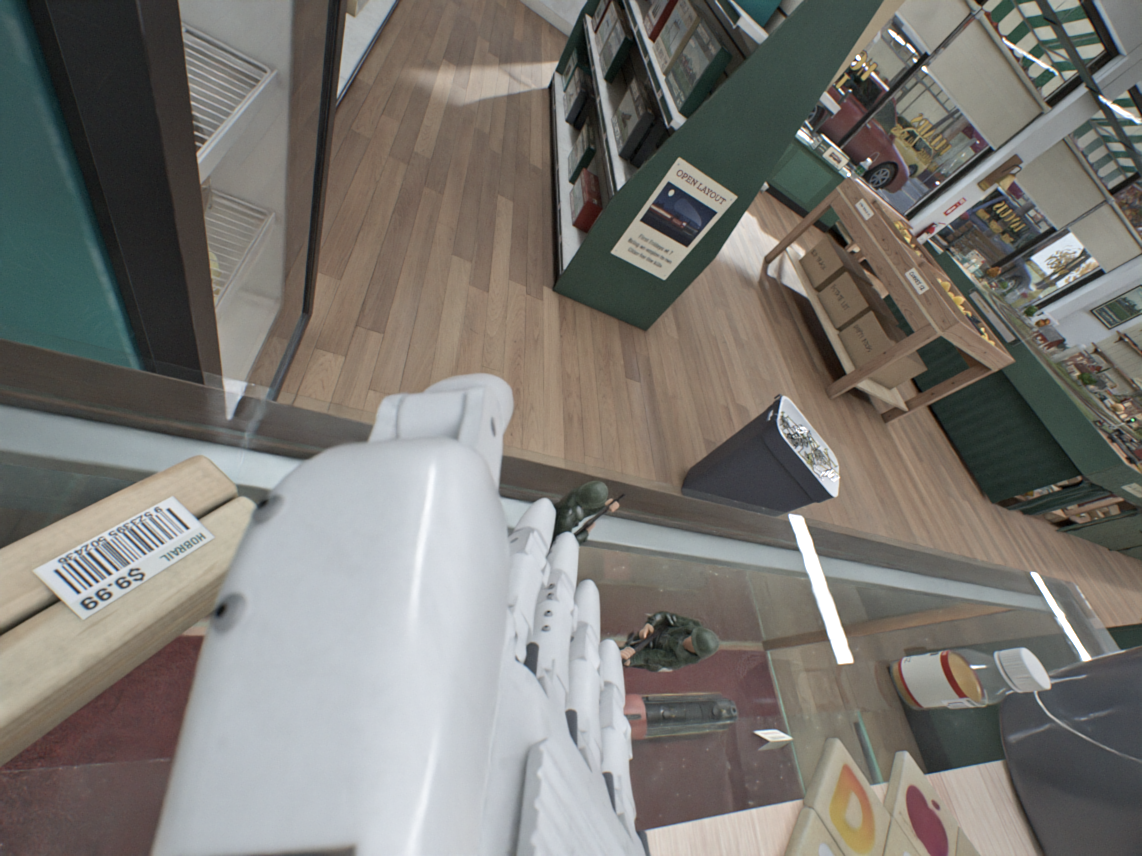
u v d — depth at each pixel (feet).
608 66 7.873
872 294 11.218
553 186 8.456
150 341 1.589
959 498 11.093
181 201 1.222
